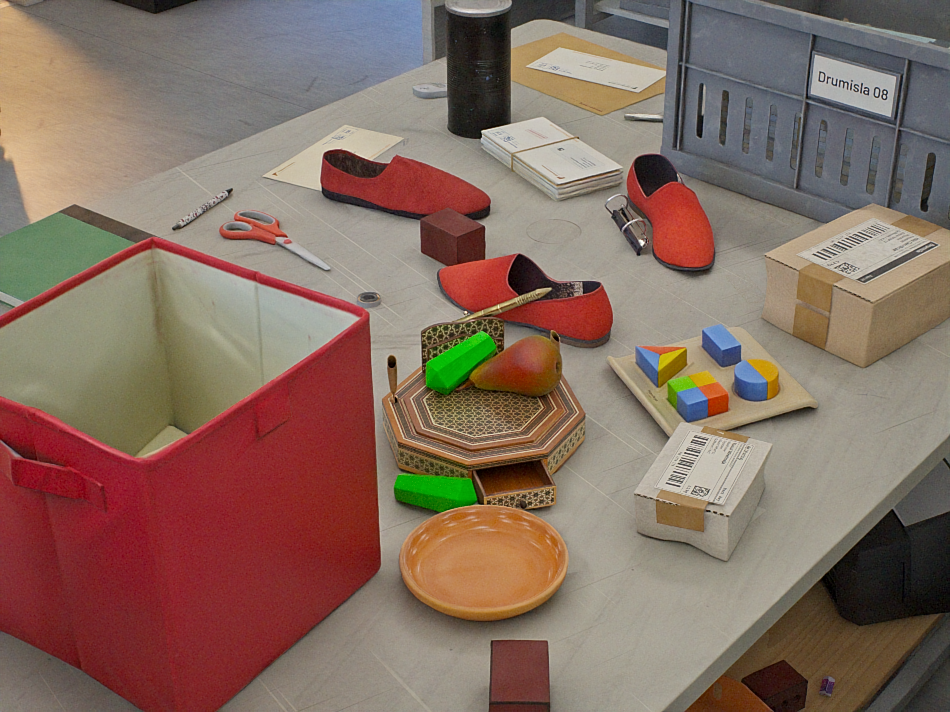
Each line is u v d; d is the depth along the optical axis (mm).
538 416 1627
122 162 4219
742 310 1902
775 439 1660
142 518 1173
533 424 1614
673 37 2162
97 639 1303
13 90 4689
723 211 2142
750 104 2236
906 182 2001
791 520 1537
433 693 1332
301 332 1392
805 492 1577
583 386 1755
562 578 1421
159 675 1262
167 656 1239
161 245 1454
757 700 2053
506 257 1876
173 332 1497
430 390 1673
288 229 2107
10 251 2003
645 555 1492
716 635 1392
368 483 1405
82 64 4876
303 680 1347
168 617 1219
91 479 1192
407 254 2040
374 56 4913
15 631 1384
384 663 1365
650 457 1633
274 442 1261
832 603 2295
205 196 2200
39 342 1376
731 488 1490
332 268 2008
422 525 1490
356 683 1343
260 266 2014
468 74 2318
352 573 1427
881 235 1874
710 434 1570
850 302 1760
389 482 1599
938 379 1761
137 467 1145
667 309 1906
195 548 1216
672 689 1333
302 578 1358
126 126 4438
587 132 2386
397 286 1964
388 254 2040
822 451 1640
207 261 1425
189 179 2250
